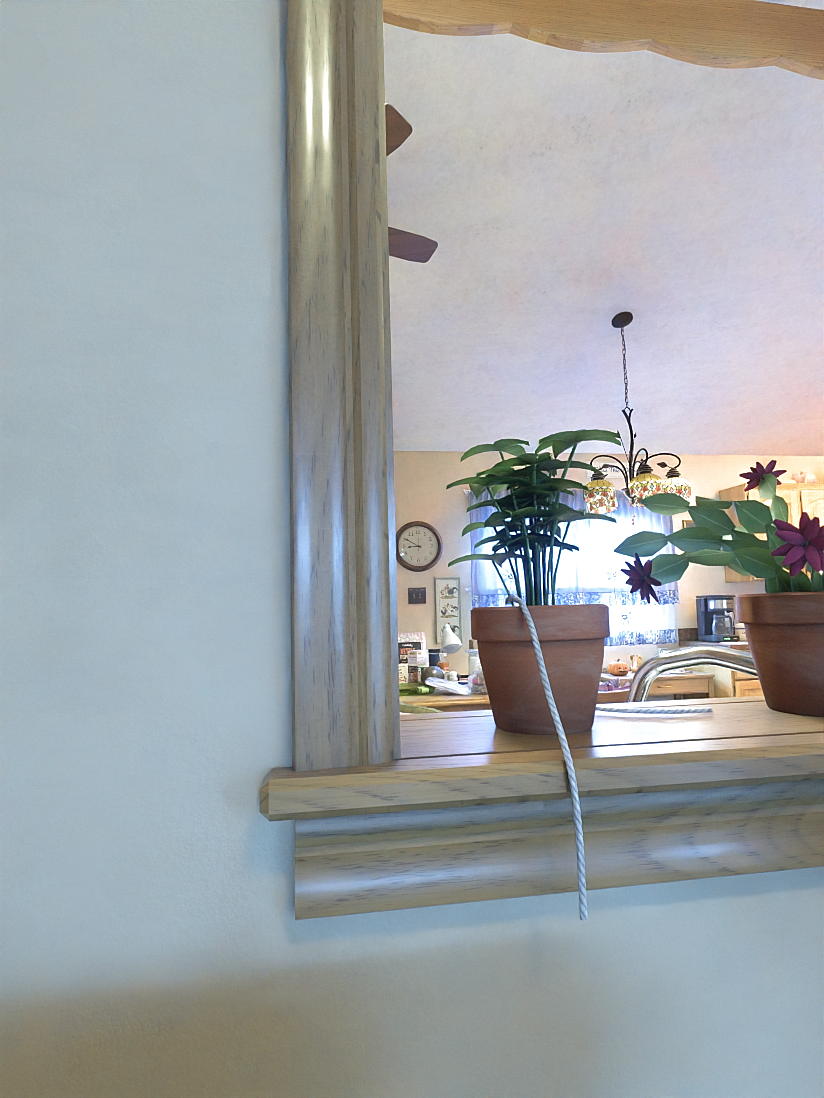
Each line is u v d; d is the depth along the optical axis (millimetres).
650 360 3983
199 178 375
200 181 375
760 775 357
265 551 360
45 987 322
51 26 370
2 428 344
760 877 388
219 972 336
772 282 3456
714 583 5019
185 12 383
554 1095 356
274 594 359
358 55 385
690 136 2666
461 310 3475
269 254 377
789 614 454
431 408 4272
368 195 379
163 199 370
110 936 329
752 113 2596
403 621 4603
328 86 380
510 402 4276
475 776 332
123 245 364
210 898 338
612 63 2383
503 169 2739
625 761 348
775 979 383
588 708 422
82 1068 321
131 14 378
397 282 3263
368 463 363
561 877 352
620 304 3522
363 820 344
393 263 3152
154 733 342
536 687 411
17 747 331
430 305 3424
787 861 374
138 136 371
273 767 350
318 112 375
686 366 4064
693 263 3294
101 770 336
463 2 871
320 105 376
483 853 351
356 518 358
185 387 362
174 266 367
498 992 357
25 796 329
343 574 353
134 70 375
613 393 4270
